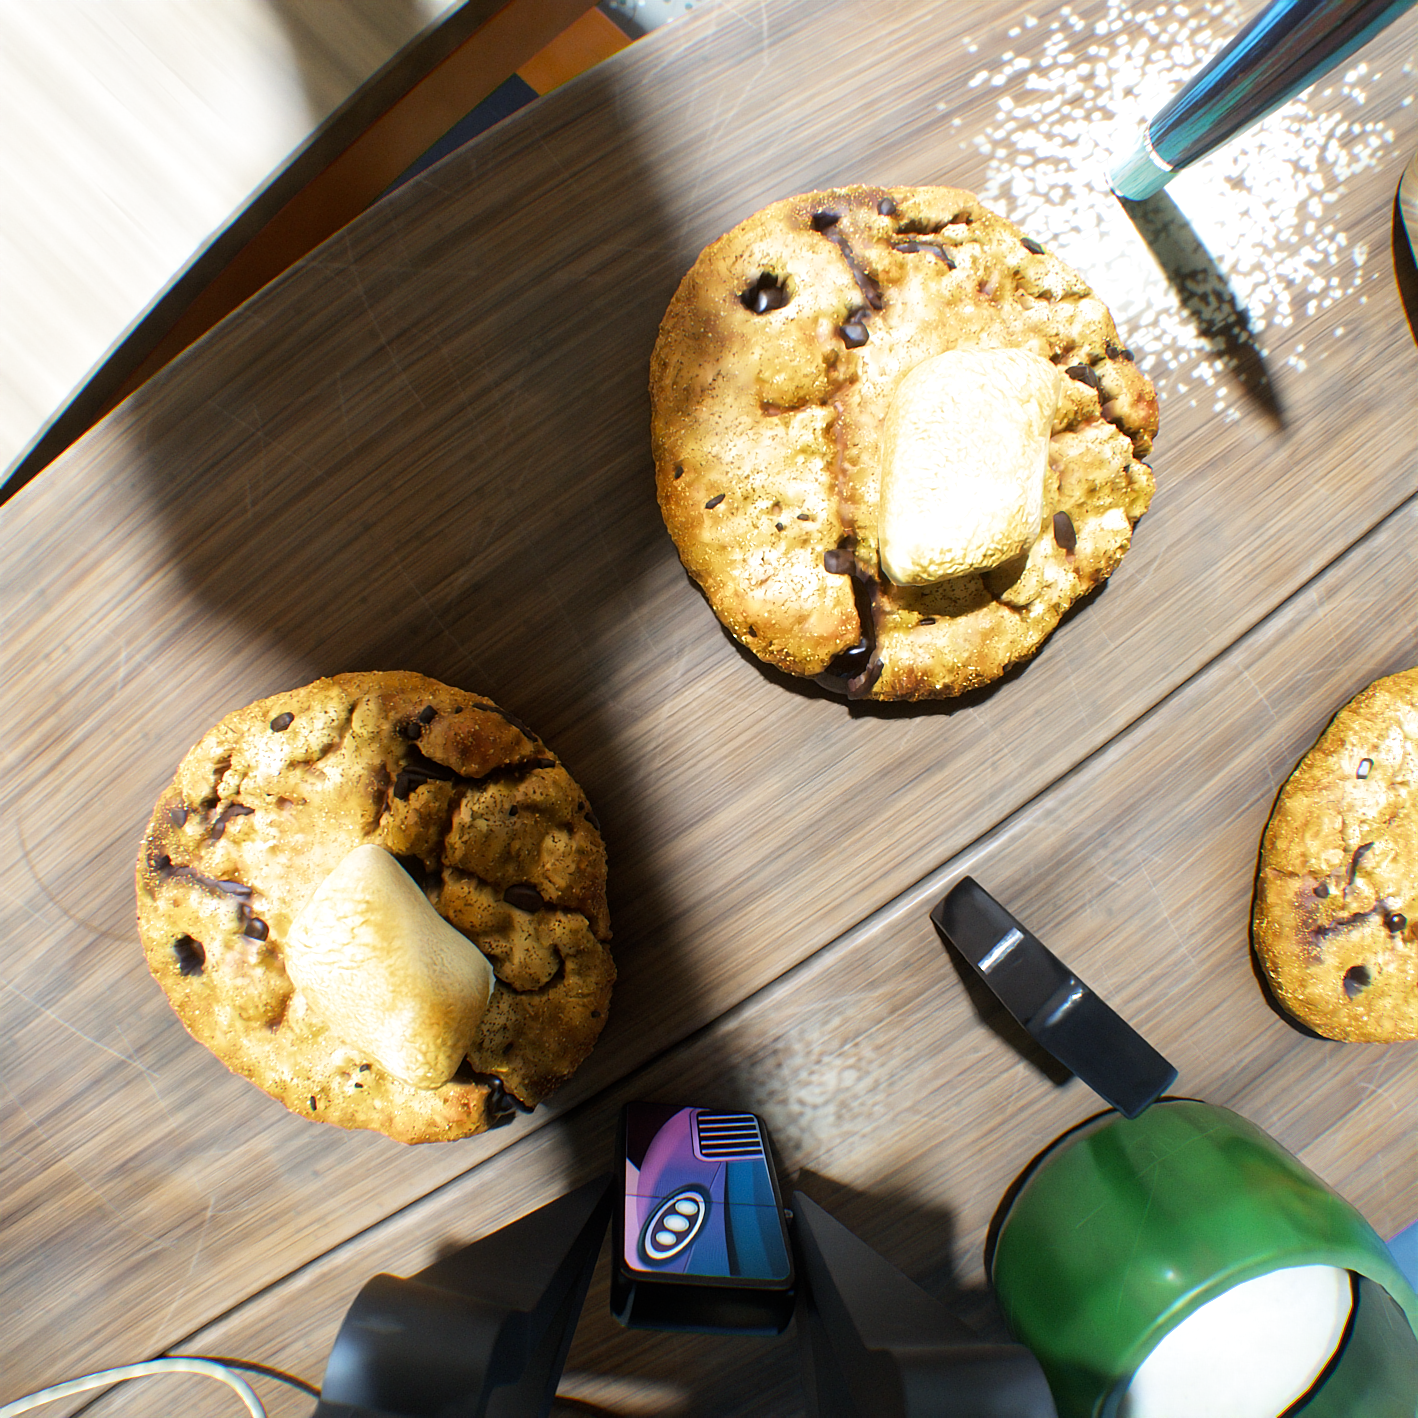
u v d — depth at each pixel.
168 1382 0.187
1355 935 0.178
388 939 0.139
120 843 0.169
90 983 0.172
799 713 0.178
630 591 0.172
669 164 0.161
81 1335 0.183
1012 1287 0.173
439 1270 0.114
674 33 0.157
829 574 0.156
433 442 0.164
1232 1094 0.203
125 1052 0.175
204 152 0.199
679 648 0.174
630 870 0.180
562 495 0.168
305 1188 0.183
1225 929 0.196
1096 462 0.155
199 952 0.159
